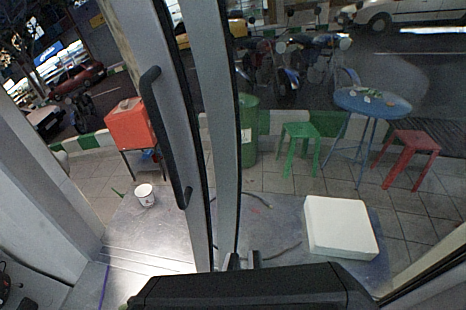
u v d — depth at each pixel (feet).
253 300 0.206
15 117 1.279
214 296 0.241
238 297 0.219
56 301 2.428
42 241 1.721
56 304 2.403
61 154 2.222
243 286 0.233
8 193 1.390
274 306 0.187
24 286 2.852
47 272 2.973
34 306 2.528
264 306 0.195
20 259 3.266
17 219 1.493
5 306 2.812
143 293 0.319
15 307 2.701
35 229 1.643
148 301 0.299
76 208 1.971
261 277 0.232
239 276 0.257
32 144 1.452
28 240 1.775
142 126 5.559
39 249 1.872
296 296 0.174
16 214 1.478
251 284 0.229
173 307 0.269
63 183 1.784
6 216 1.452
